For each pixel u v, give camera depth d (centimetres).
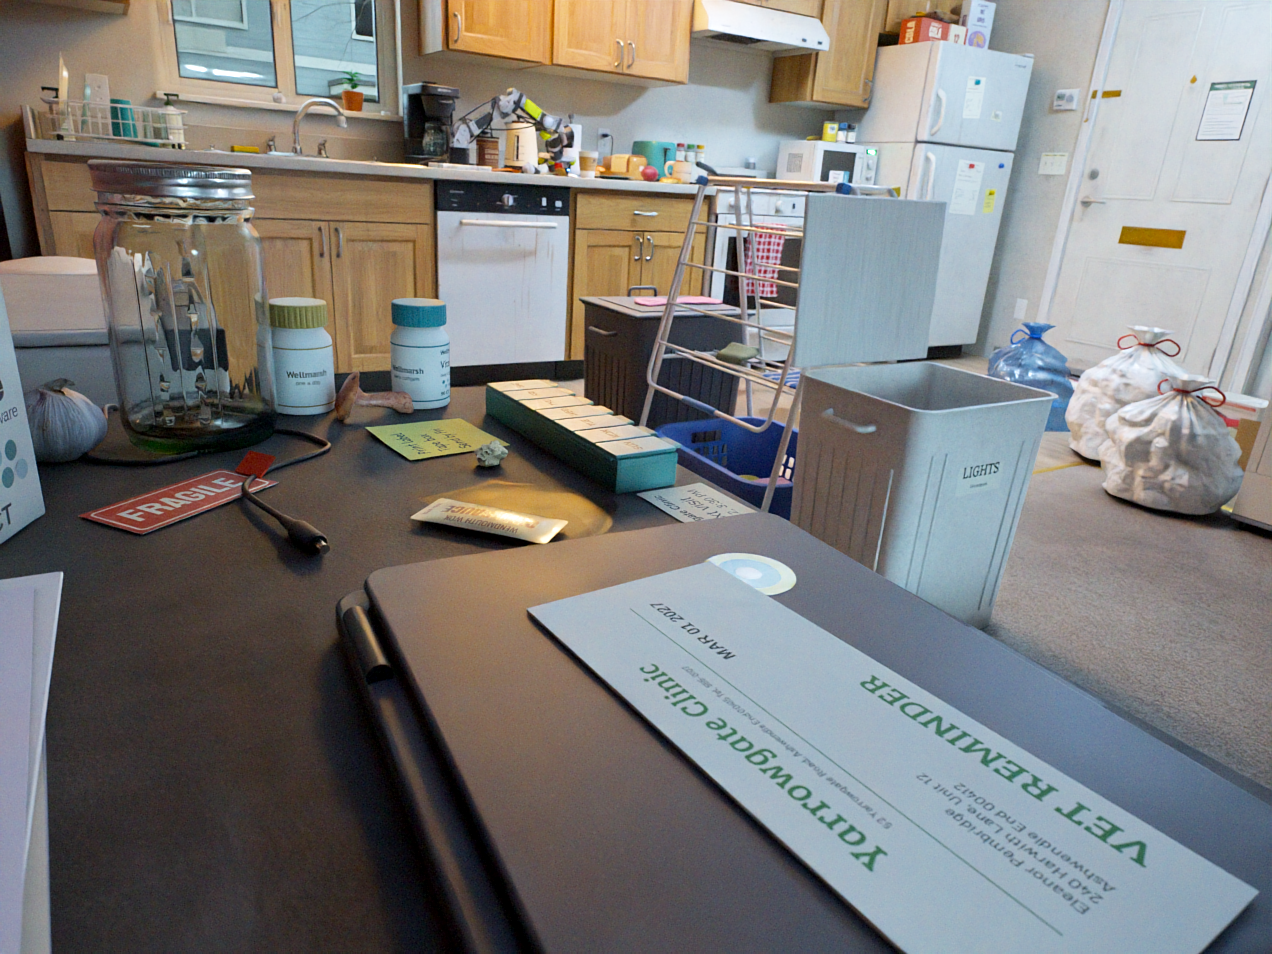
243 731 28.6
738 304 432.9
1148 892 21.0
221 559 40.6
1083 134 462.4
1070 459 327.7
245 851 23.7
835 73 449.6
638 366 243.0
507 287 365.0
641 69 392.8
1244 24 395.3
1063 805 23.8
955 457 164.4
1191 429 266.1
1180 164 424.6
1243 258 406.6
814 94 446.9
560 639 30.6
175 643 33.4
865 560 173.5
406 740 26.3
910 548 167.2
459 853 22.2
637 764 24.6
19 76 307.8
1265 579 230.0
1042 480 300.4
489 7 350.2
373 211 326.3
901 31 452.0
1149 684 174.9
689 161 452.4
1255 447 257.1
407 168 325.5
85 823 24.4
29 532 42.1
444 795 24.2
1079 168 466.5
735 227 210.4
